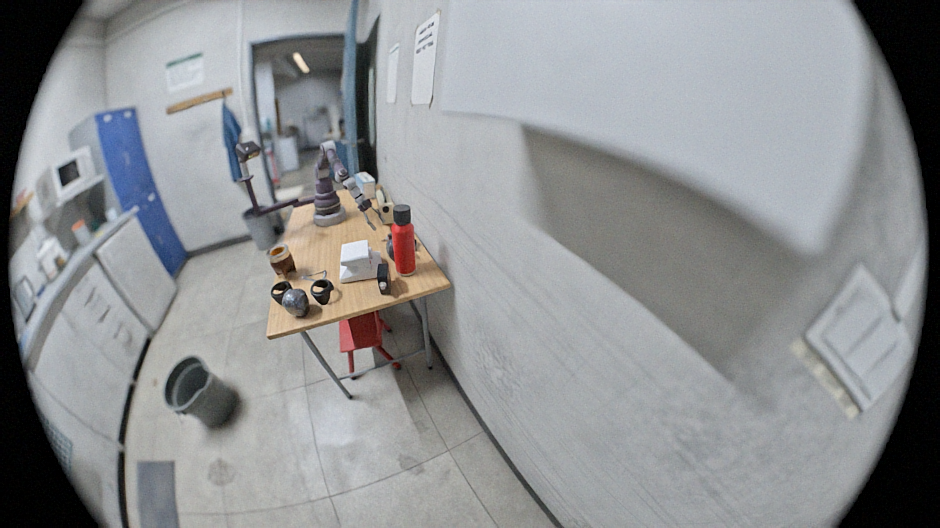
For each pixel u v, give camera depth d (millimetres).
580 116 114
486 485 667
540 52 118
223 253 1625
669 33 52
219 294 1217
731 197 57
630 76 79
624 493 244
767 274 98
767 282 98
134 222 585
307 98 5488
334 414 834
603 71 90
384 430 829
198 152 1107
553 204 327
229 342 946
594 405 316
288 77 4708
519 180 377
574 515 385
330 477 583
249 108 1246
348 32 961
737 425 106
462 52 189
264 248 1777
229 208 1564
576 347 341
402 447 777
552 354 398
